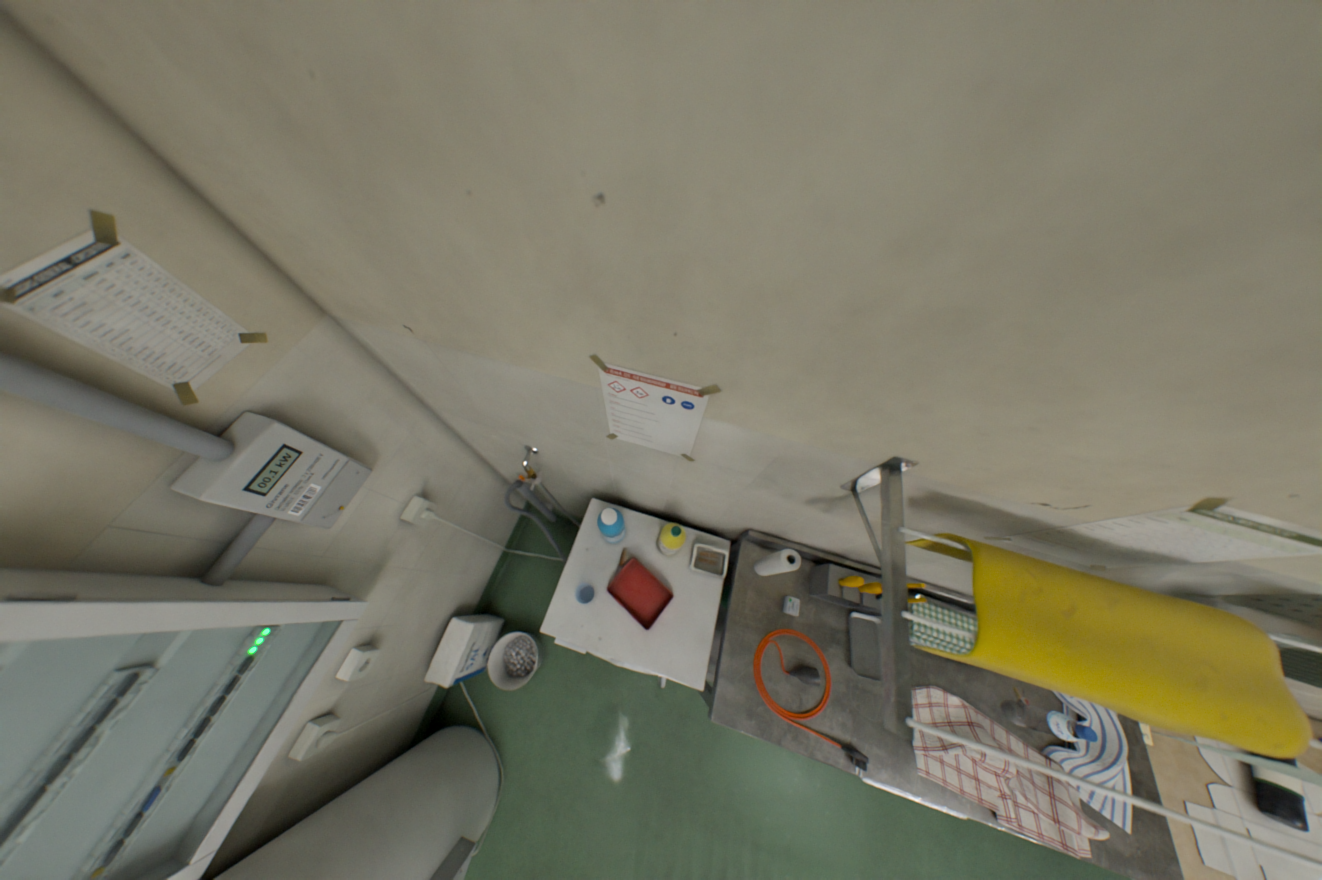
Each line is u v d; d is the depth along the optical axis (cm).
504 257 44.5
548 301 49.2
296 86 33.4
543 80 27.1
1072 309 30.1
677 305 42.8
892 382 43.3
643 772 161.0
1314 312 25.5
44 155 39.8
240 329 60.6
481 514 160.7
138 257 48.0
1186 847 100.0
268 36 30.3
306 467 71.2
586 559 124.2
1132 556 61.6
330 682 101.9
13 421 42.4
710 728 169.1
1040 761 96.3
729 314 41.6
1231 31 17.2
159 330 51.7
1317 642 49.9
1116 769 93.4
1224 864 98.3
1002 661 45.5
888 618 48.8
